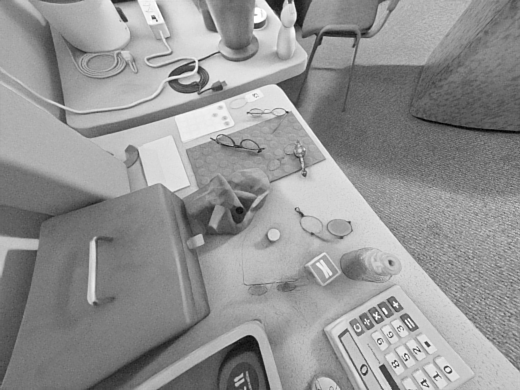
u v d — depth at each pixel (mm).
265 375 253
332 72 1709
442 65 1254
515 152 1245
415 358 273
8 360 301
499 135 1303
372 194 1180
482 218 1087
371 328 283
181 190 422
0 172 259
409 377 264
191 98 555
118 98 563
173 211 330
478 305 928
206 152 460
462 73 1125
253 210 348
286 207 389
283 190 407
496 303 931
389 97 1528
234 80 580
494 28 999
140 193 326
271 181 415
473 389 274
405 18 1913
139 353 232
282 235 364
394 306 293
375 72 1662
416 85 1555
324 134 1416
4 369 297
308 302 313
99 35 614
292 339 295
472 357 285
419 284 319
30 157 268
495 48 1029
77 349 240
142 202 318
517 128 1250
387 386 263
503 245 1029
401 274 325
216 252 357
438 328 296
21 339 250
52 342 245
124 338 239
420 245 1038
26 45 598
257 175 389
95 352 237
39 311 260
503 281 965
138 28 708
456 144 1298
